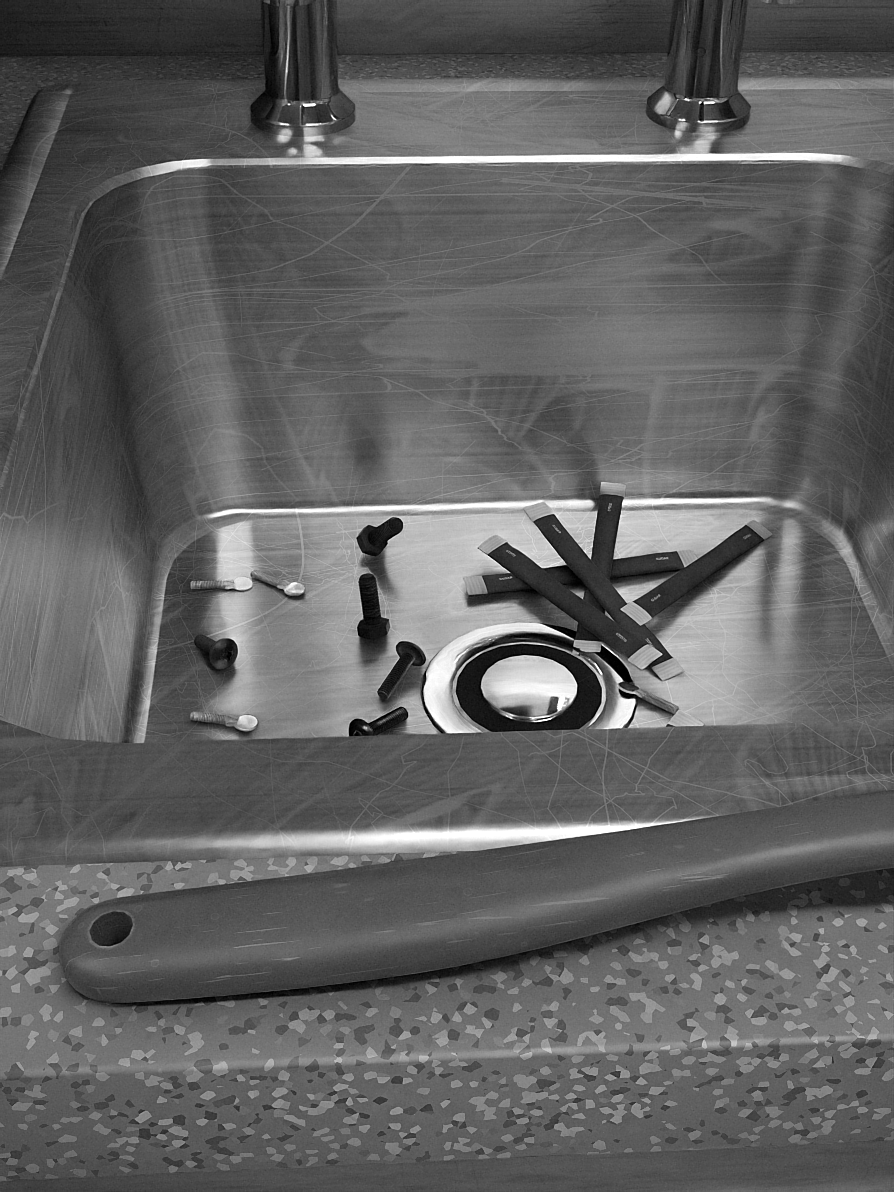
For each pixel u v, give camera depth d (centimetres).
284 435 73.7
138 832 35.0
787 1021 31.7
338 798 36.1
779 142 68.9
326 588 71.1
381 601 70.4
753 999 32.1
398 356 71.9
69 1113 31.3
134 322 67.8
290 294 69.9
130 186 65.4
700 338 72.3
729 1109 32.6
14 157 65.9
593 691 65.6
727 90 69.5
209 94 72.6
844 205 68.7
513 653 67.6
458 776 36.8
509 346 71.9
